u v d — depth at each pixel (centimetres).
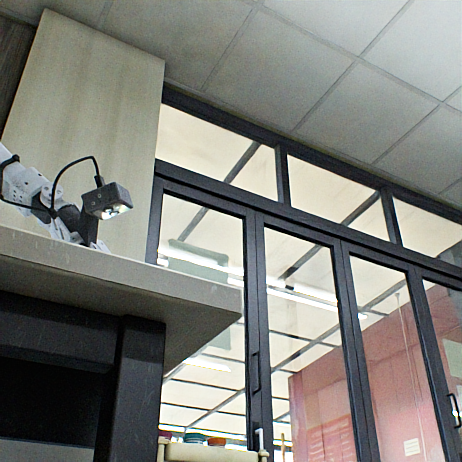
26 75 216.7
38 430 48.9
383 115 298.9
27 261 38.8
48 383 51.4
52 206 58.0
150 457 40.2
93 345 43.2
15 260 38.4
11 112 203.8
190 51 263.0
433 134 311.5
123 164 219.1
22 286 41.3
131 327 44.8
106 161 215.3
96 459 40.8
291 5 242.9
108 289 41.8
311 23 250.6
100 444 40.9
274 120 301.5
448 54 265.4
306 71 273.5
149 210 213.9
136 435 40.5
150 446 40.6
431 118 301.0
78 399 52.1
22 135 201.1
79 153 210.5
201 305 44.7
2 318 40.6
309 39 257.8
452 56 266.4
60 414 50.6
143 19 248.3
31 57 223.0
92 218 58.9
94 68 238.6
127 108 236.5
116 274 41.9
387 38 257.6
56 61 229.0
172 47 261.1
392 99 289.3
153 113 243.3
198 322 46.9
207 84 279.7
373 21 249.9
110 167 214.8
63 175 201.4
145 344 44.7
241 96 286.9
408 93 285.9
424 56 266.3
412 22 250.5
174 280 44.4
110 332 44.5
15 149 196.4
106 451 39.2
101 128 222.9
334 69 272.6
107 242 196.4
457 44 260.6
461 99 289.6
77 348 42.4
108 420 40.8
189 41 258.3
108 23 249.9
